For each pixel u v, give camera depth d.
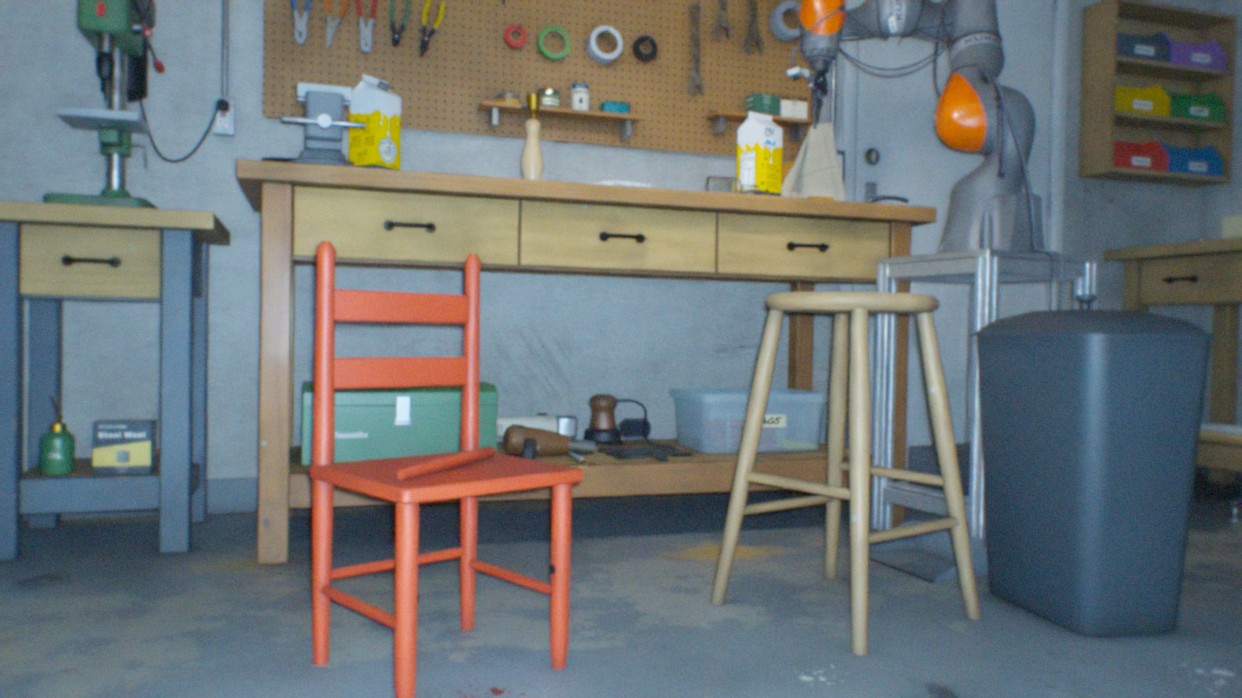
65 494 2.171
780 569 2.179
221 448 2.693
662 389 3.105
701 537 2.503
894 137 3.356
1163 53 3.547
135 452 2.241
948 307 3.444
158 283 2.205
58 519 2.486
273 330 2.127
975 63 2.463
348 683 1.434
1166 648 1.670
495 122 2.818
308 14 2.673
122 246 2.179
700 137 3.099
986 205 2.375
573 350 3.008
